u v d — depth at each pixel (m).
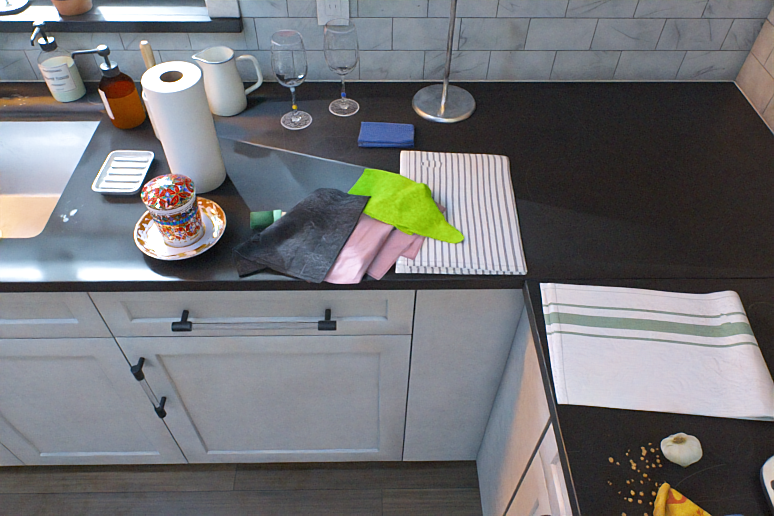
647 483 0.767
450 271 1.004
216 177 1.131
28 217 1.453
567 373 0.867
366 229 1.050
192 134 1.037
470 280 1.000
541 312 0.952
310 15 1.287
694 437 0.776
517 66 1.388
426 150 1.233
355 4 1.271
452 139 1.259
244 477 1.690
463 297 1.074
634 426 0.820
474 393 1.344
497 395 1.340
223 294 1.054
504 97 1.370
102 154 1.213
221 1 1.252
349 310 1.108
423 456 1.603
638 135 1.276
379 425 1.459
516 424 1.162
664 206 1.124
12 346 1.167
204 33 1.314
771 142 1.264
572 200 1.133
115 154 1.196
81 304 1.070
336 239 1.039
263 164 1.197
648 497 0.755
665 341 0.909
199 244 1.034
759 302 0.970
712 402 0.840
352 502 1.646
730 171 1.197
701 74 1.412
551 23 1.310
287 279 0.993
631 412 0.835
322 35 1.322
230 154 1.217
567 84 1.410
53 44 1.260
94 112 1.322
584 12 1.292
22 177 1.459
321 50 1.351
